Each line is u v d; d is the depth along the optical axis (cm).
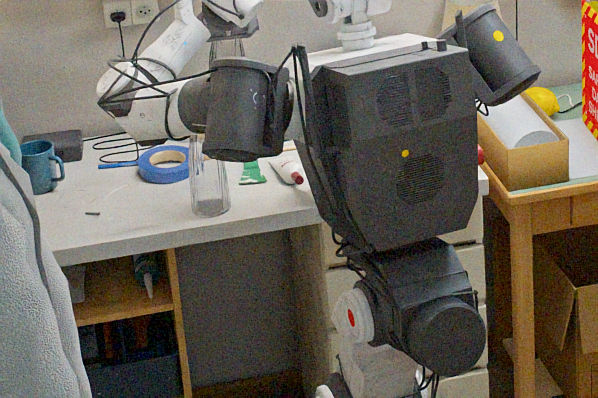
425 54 201.5
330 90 203.1
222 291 335.6
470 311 201.5
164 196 282.1
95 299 282.6
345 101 197.4
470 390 301.6
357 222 202.3
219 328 338.6
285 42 319.1
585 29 305.5
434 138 200.5
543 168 285.7
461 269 208.7
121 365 281.0
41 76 307.4
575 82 341.2
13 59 304.6
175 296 278.9
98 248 264.8
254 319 340.2
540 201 289.5
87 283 289.0
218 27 243.9
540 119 292.5
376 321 212.7
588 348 302.9
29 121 310.0
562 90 335.3
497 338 351.3
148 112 215.1
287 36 318.7
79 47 307.4
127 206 278.8
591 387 310.3
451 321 200.4
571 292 302.9
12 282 133.3
